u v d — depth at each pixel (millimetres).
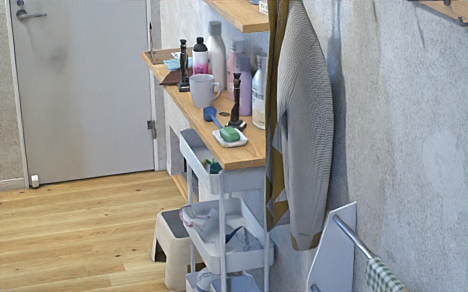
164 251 3718
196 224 3181
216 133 2778
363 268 2352
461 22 1516
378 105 2134
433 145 1892
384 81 2085
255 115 2834
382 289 2044
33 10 4271
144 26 4468
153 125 4661
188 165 3309
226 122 2889
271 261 3068
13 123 4463
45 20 4308
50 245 4032
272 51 2318
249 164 2611
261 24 2455
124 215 4305
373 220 2250
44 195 4523
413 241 2043
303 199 2392
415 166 1986
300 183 2370
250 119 2912
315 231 2457
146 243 4042
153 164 4772
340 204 2454
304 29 2259
